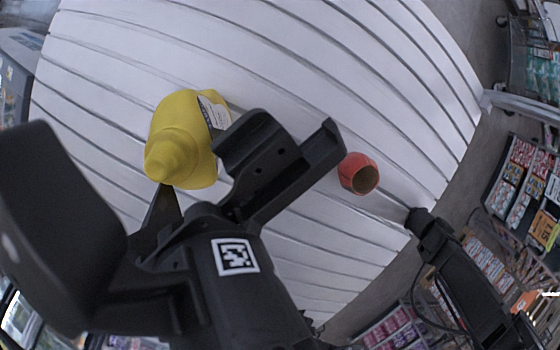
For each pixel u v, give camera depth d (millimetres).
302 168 93
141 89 250
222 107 244
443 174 373
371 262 457
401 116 311
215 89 268
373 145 326
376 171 282
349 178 271
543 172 828
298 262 416
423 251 303
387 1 231
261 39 258
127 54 223
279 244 380
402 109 306
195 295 51
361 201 365
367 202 368
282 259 400
